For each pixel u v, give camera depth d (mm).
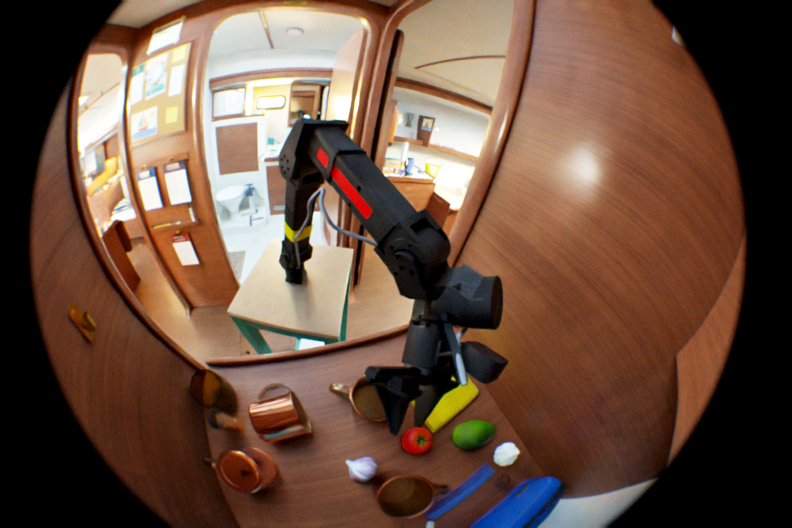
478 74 1204
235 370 298
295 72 1380
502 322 352
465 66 1135
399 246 216
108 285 67
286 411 218
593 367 160
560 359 223
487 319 177
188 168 639
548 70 175
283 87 1869
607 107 115
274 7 347
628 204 128
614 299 151
